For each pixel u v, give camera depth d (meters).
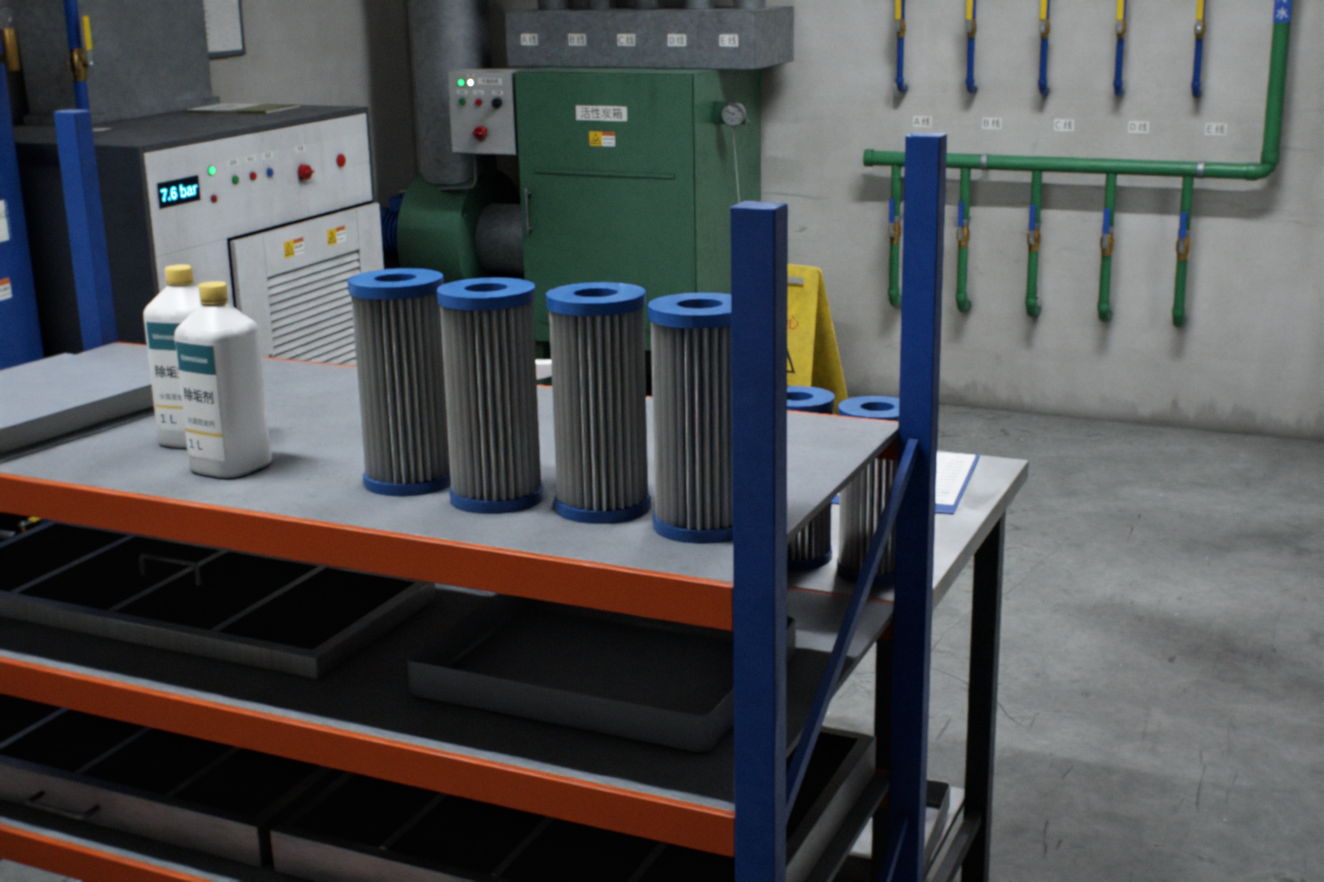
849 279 6.271
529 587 1.714
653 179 5.708
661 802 1.721
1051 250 5.915
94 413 2.200
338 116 5.056
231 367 1.932
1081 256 5.875
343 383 2.392
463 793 1.832
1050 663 4.009
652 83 5.608
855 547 2.308
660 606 1.652
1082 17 5.644
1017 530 4.909
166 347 2.051
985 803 2.978
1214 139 5.574
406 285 1.827
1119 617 4.269
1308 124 5.437
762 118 6.237
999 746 3.605
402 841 2.029
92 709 2.052
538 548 1.721
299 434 2.145
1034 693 3.853
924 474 2.117
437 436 1.903
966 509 2.602
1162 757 3.540
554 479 1.941
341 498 1.891
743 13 5.632
